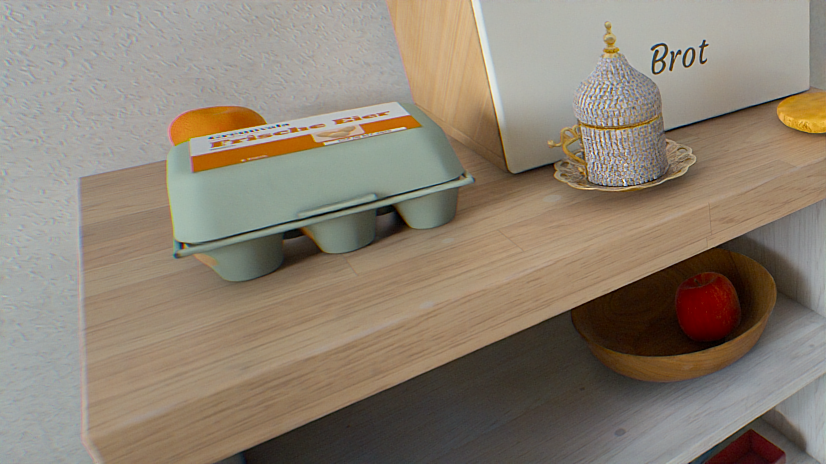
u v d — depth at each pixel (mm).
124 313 374
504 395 731
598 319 798
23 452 582
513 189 519
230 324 364
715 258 871
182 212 370
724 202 507
